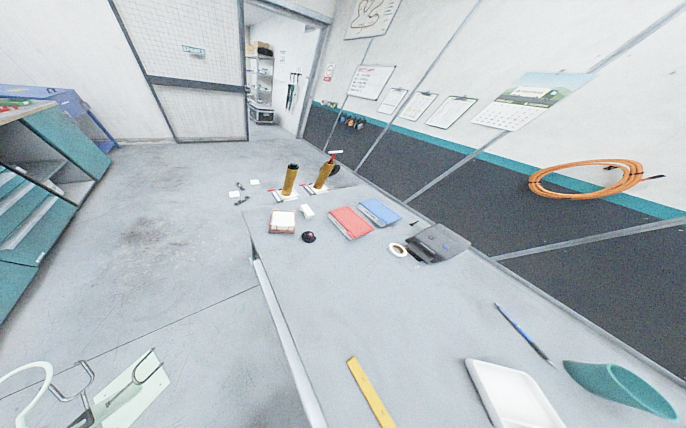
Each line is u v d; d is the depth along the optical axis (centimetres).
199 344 79.1
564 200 106.2
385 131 197.3
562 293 116.7
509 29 107.0
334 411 26.5
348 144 254.5
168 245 119.0
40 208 98.6
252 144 308.2
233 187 188.0
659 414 26.6
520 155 116.5
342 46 217.6
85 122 202.8
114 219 131.2
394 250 55.6
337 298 40.6
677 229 81.4
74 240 112.9
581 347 38.8
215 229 136.2
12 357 68.6
